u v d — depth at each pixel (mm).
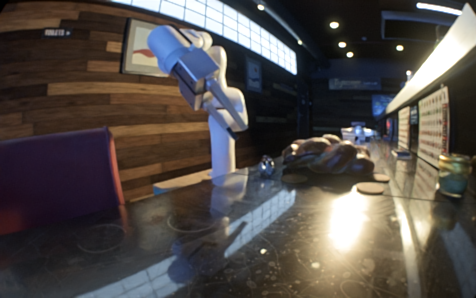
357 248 131
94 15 1066
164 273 115
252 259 136
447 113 266
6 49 476
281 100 3976
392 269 93
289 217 204
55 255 99
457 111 220
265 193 284
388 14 1829
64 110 1081
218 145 793
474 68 116
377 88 4448
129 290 91
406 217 159
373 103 4617
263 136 3491
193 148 2256
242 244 157
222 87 792
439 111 318
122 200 270
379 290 79
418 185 249
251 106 3112
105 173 256
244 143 3039
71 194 218
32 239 104
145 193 1782
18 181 151
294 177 348
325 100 5566
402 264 93
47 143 196
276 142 3918
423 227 129
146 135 1752
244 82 2913
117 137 1512
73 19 919
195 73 318
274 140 3837
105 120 1397
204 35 584
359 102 4904
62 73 997
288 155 403
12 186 141
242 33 2669
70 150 222
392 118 1308
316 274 111
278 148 4013
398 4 1611
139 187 1724
